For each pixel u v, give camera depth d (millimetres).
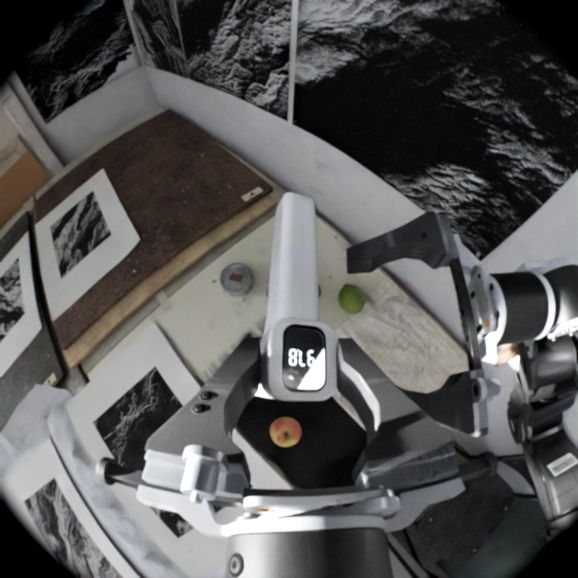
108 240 597
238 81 539
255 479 434
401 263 613
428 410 134
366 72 317
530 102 174
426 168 377
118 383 491
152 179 689
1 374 417
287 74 427
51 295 520
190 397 494
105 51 607
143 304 577
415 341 563
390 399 110
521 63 146
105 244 592
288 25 321
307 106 465
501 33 135
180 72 671
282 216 190
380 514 61
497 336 139
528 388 184
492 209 327
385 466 81
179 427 92
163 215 632
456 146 306
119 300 545
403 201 477
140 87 895
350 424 489
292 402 504
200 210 640
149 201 653
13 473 327
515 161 246
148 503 69
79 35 454
